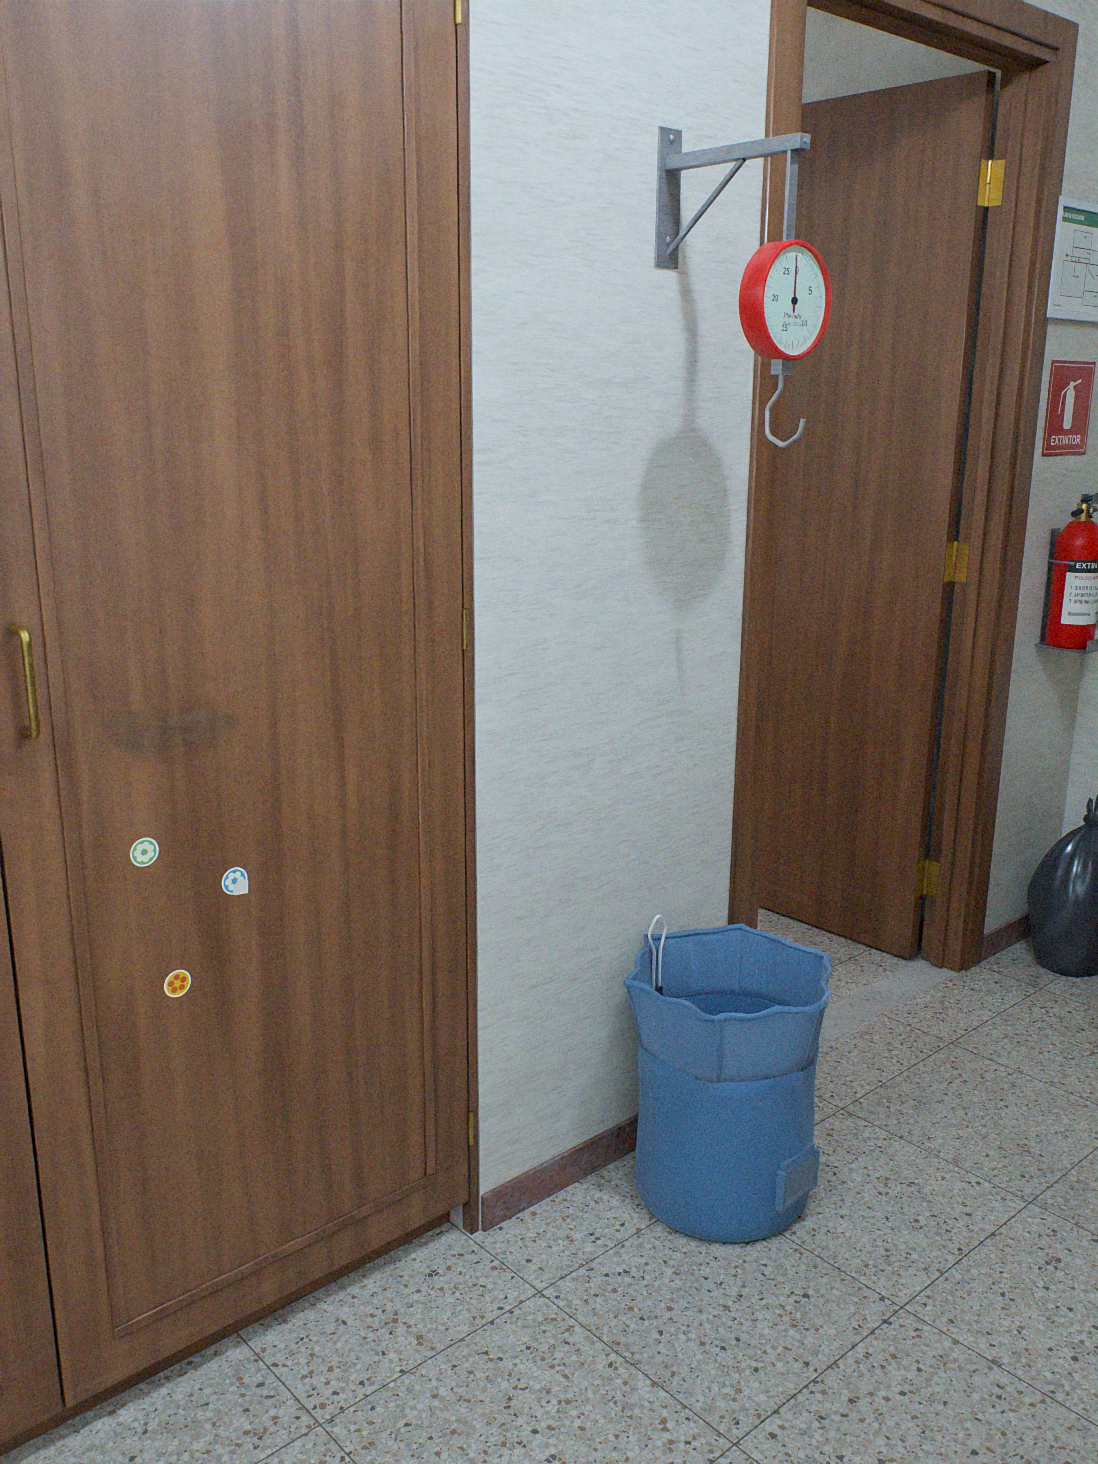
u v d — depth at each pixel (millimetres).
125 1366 1718
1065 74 2607
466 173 1700
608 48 1818
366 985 1867
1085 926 3023
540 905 2078
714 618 2228
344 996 1843
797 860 3359
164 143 1425
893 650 3037
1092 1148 2388
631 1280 2022
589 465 1956
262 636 1634
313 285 1583
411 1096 1972
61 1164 1593
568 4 1756
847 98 2870
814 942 3275
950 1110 2510
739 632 2282
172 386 1488
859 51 2962
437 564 1799
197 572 1556
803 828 3326
